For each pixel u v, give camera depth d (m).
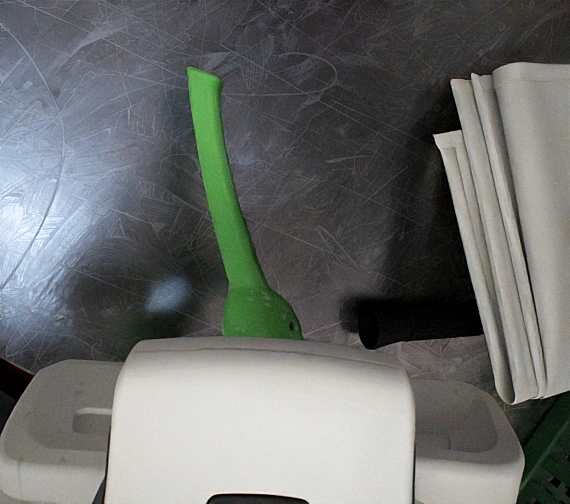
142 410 0.109
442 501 0.178
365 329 0.431
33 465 0.178
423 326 0.417
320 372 0.111
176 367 0.111
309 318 0.418
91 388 0.221
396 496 0.110
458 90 0.387
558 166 0.375
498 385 0.377
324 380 0.110
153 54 0.346
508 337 0.365
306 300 0.415
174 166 0.364
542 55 0.443
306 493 0.109
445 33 0.410
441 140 0.386
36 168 0.337
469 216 0.385
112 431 0.110
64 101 0.335
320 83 0.386
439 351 0.465
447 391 0.234
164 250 0.372
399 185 0.422
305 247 0.406
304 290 0.412
